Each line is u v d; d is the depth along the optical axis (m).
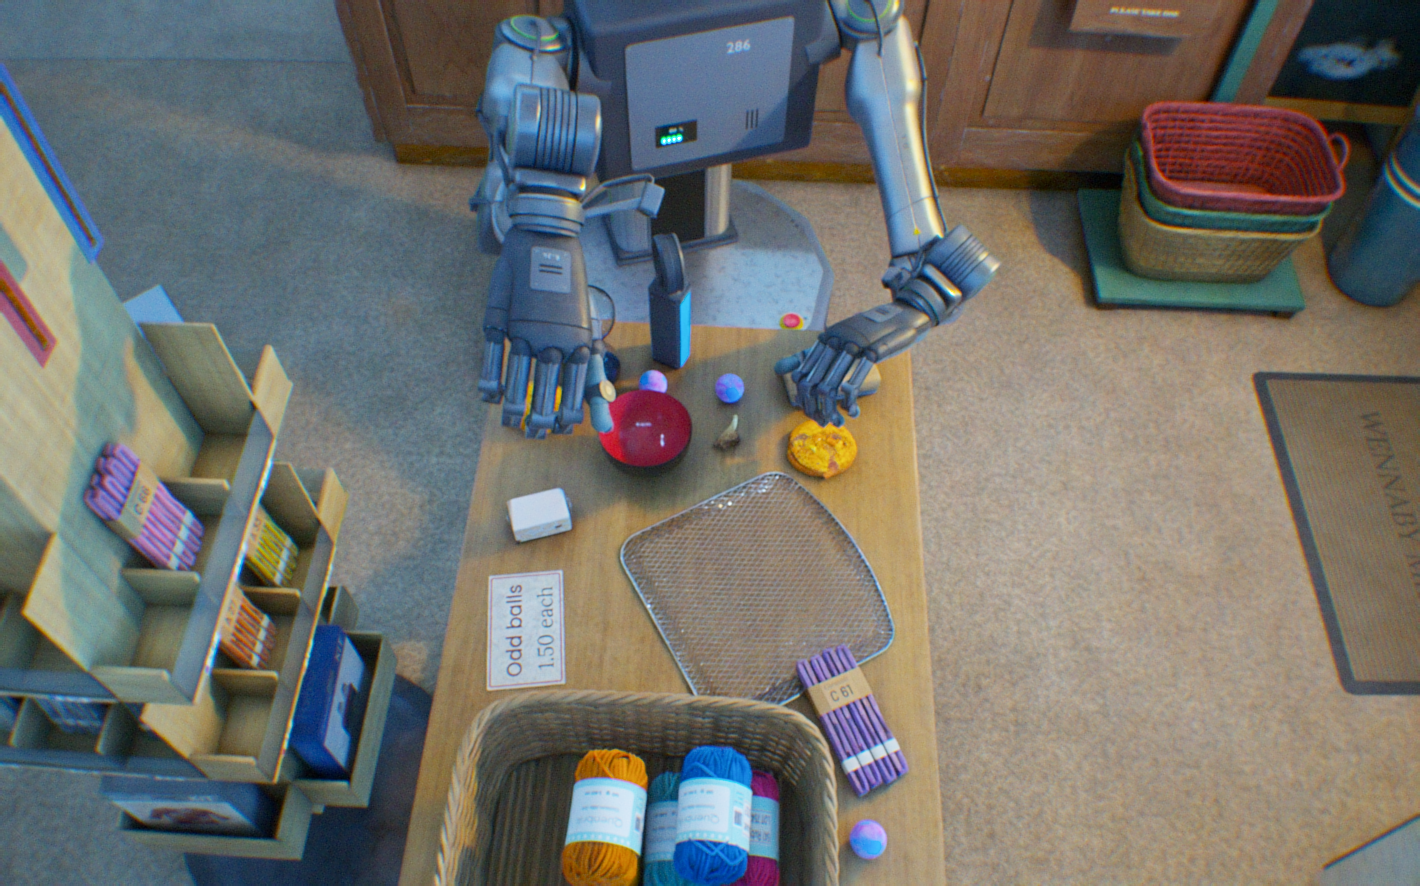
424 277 2.524
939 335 2.458
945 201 2.681
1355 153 2.804
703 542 1.322
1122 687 2.022
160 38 2.973
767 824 1.079
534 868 1.112
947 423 2.331
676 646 1.250
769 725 1.102
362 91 2.506
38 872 1.811
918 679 1.234
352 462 2.254
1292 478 2.265
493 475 1.368
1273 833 1.884
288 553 1.321
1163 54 2.337
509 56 1.507
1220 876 1.845
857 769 1.160
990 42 2.341
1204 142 2.432
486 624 1.261
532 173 0.952
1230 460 2.292
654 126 1.701
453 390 2.356
